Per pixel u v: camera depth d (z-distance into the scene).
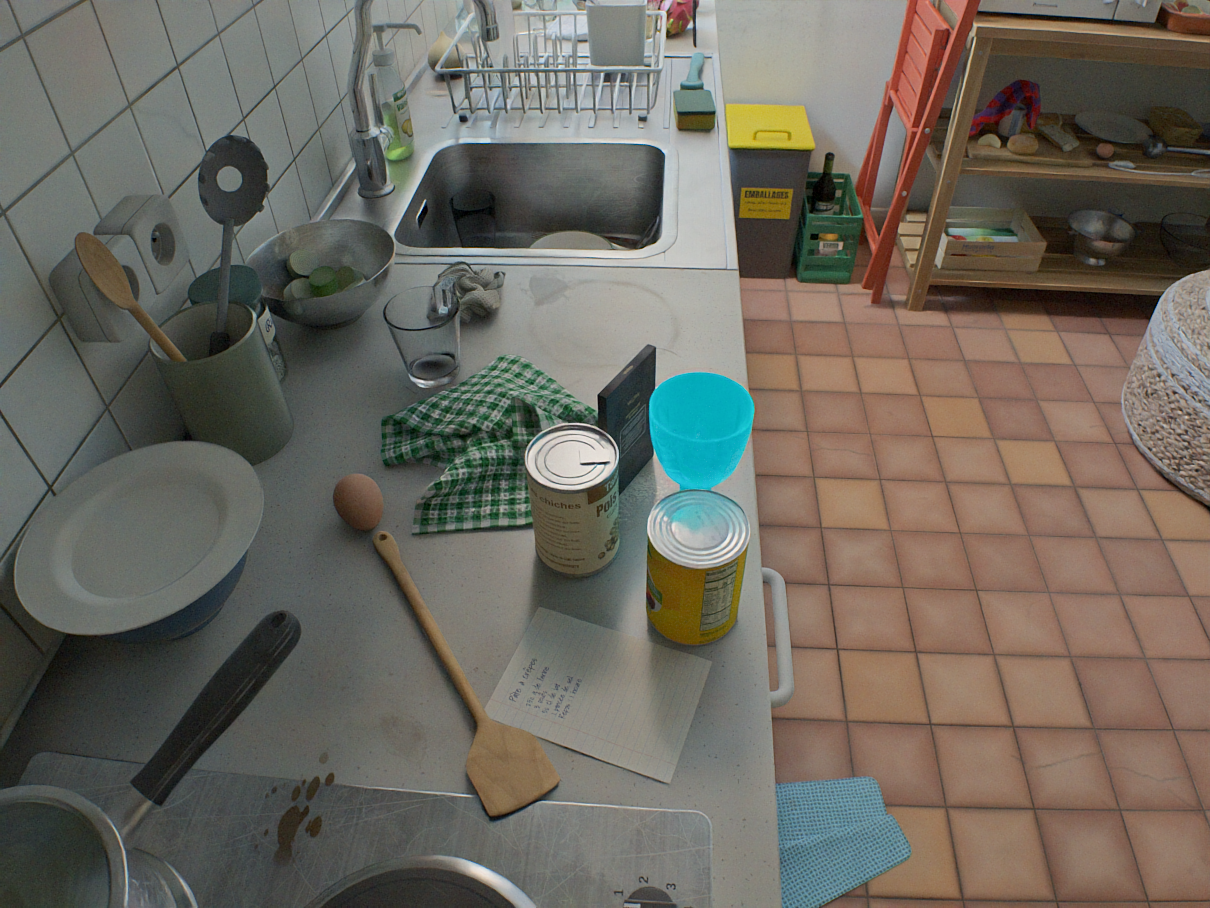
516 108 1.418
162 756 0.495
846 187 2.662
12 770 0.590
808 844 1.385
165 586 0.601
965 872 1.348
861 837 1.390
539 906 0.518
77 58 0.663
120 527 0.649
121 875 0.434
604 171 1.368
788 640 0.779
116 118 0.722
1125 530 1.863
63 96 0.650
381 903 0.510
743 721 0.611
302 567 0.725
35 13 0.608
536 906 0.517
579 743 0.600
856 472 2.021
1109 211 2.579
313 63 1.131
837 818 1.423
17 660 0.628
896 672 1.628
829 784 1.468
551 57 1.636
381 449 0.814
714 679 0.637
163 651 0.665
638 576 0.709
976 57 1.961
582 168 1.368
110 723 0.618
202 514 0.656
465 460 0.766
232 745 0.605
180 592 0.589
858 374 2.287
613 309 0.990
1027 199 2.680
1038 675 1.608
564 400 0.824
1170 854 1.343
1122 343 2.365
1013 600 1.738
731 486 0.781
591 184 1.385
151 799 0.482
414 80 1.536
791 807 1.441
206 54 0.861
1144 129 2.321
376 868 0.531
